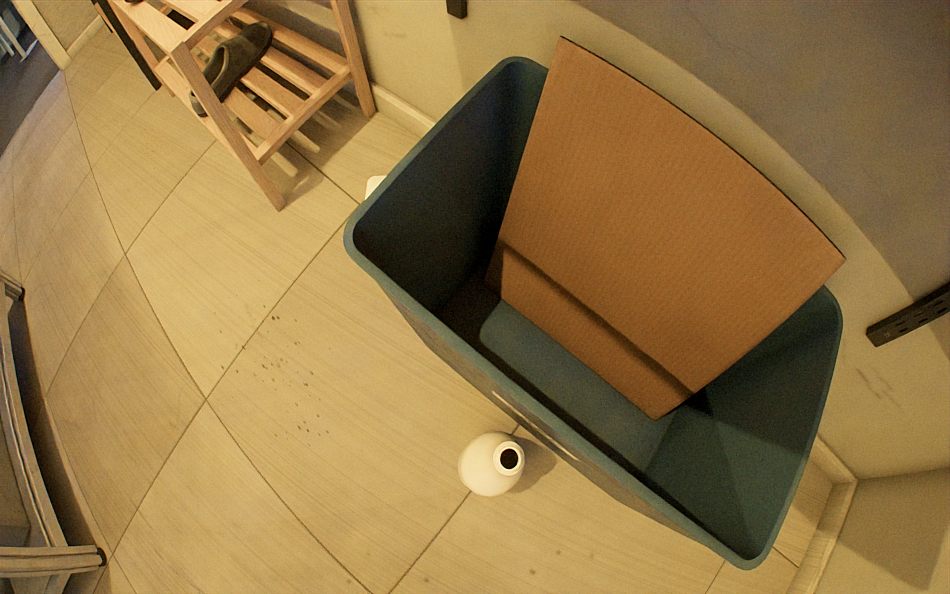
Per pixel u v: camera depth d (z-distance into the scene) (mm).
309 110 679
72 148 873
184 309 680
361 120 812
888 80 164
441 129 376
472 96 389
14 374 510
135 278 704
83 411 601
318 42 775
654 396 569
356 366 645
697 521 365
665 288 452
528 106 454
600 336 573
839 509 478
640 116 355
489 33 467
